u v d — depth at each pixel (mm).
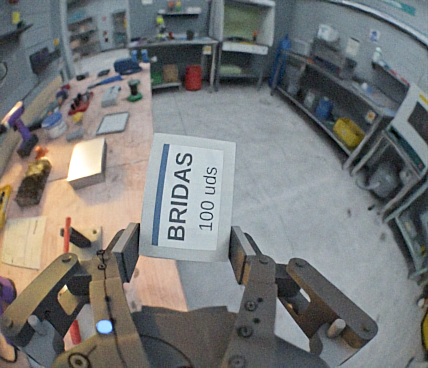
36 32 401
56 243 286
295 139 2133
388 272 1031
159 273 292
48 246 276
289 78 3137
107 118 580
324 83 2373
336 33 1668
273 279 66
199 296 980
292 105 2817
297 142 2096
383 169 1429
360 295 942
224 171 119
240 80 3318
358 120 1979
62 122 508
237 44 2181
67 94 716
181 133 1981
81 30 4212
